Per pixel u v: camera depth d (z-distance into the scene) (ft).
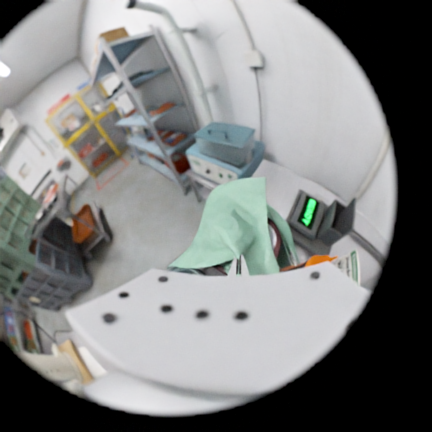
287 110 1.479
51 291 2.739
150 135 5.038
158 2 0.802
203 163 2.752
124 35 1.598
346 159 0.834
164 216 4.763
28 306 2.890
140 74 2.418
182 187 4.666
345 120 0.551
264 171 0.944
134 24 1.654
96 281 3.887
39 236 3.037
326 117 0.876
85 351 0.373
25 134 5.674
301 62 0.622
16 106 3.940
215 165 2.448
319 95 0.761
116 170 8.866
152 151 4.439
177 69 2.574
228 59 1.549
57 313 3.029
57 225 4.567
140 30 1.827
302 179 0.728
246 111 2.246
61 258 3.403
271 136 2.169
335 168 1.145
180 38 1.328
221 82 2.121
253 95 1.830
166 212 4.845
